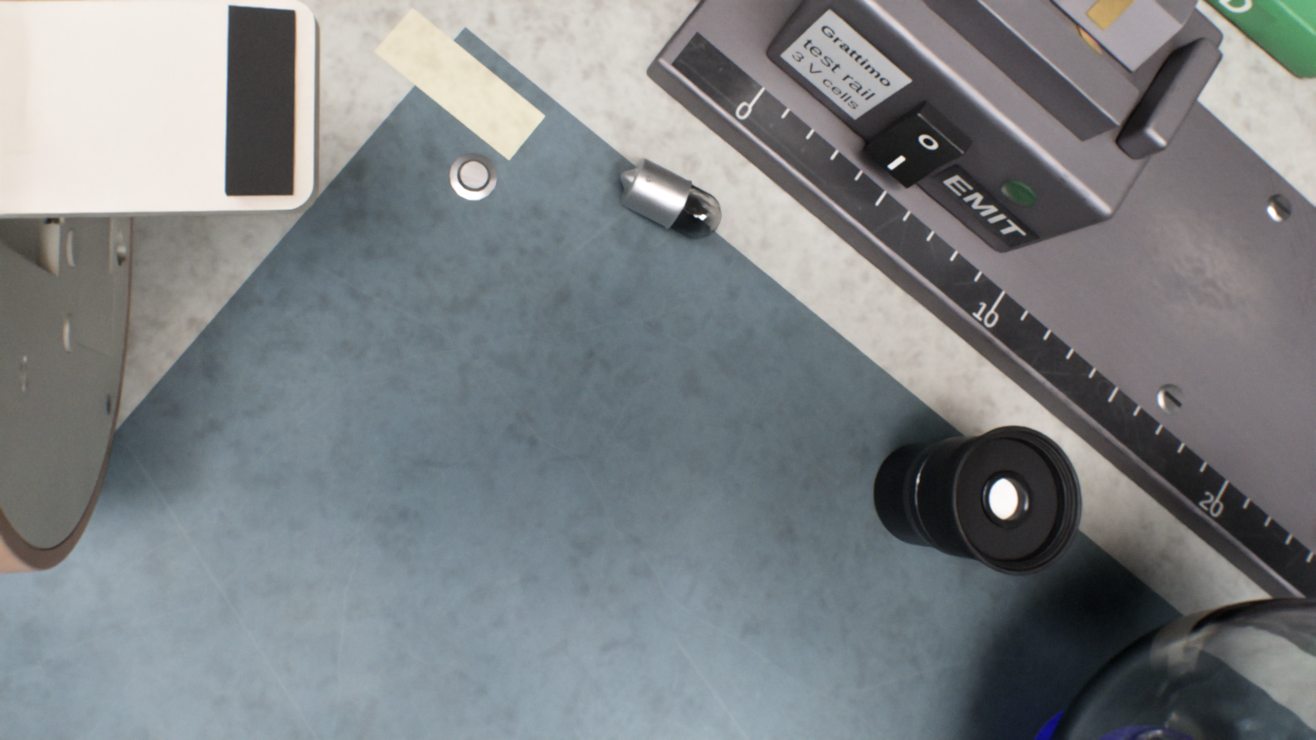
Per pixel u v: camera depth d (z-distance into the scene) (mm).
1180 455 361
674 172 343
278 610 298
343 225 315
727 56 337
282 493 302
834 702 335
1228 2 396
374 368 313
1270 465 370
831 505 343
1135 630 364
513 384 322
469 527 314
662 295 337
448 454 315
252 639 296
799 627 335
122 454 293
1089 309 359
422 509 311
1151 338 364
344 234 315
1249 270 377
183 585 293
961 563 351
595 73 341
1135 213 368
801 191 343
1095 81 285
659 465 330
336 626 302
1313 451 375
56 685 283
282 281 309
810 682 334
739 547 333
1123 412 357
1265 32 398
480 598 312
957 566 351
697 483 332
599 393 328
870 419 349
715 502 333
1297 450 373
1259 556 364
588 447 325
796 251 351
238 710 293
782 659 332
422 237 320
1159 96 297
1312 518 371
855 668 338
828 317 351
